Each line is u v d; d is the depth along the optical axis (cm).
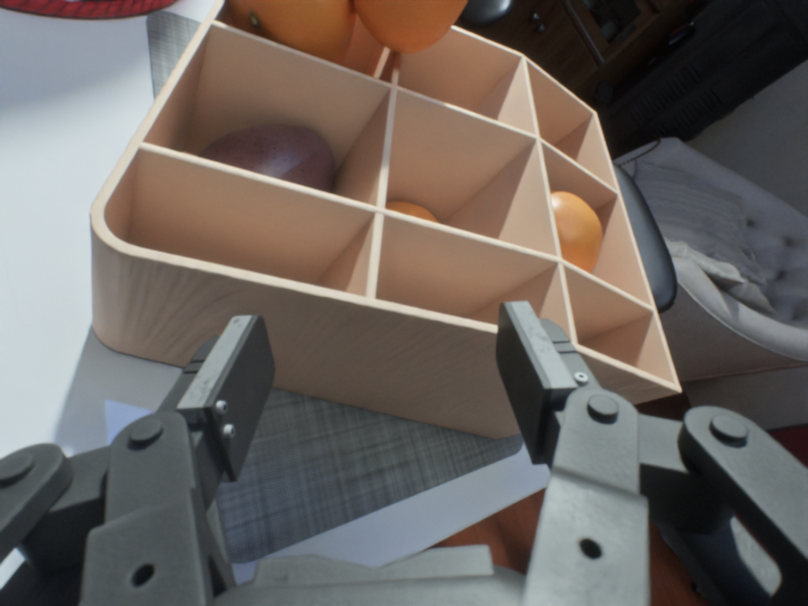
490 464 26.0
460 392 19.8
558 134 30.2
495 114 26.2
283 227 16.4
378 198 15.9
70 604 7.1
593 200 25.0
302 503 19.2
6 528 6.0
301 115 21.1
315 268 18.7
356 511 20.3
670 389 18.1
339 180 22.6
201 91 20.3
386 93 19.9
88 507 6.9
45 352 16.6
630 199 68.0
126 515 5.6
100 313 15.4
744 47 126.6
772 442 6.7
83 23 23.9
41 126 20.2
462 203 25.8
